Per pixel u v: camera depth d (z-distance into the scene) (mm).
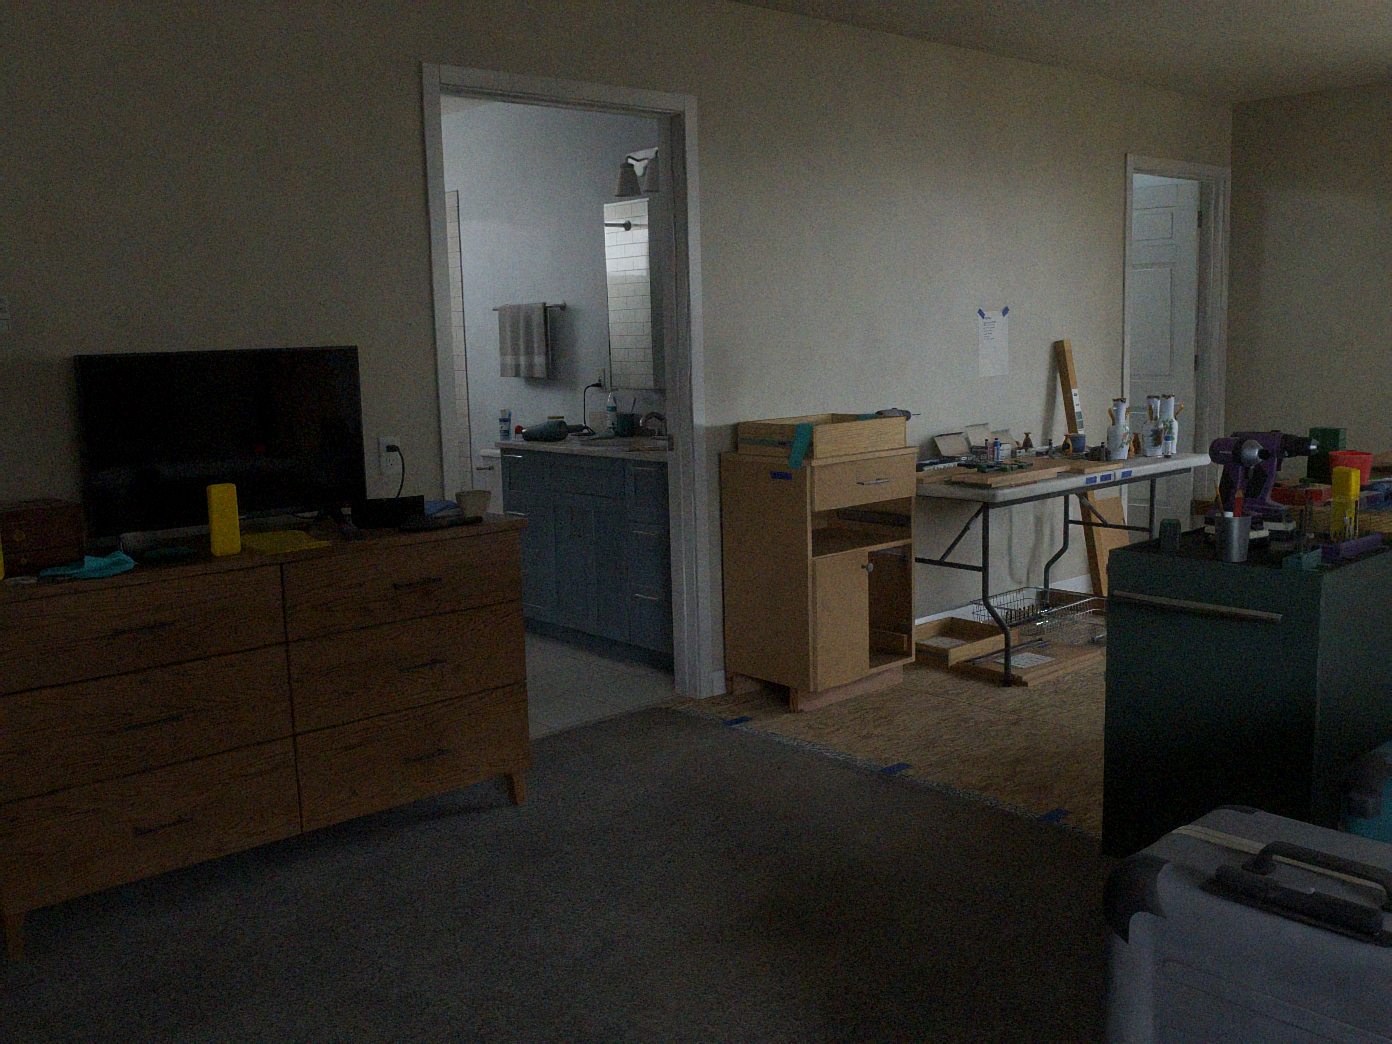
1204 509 3226
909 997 2547
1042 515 6007
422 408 3819
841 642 4440
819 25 4760
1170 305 7126
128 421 3119
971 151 5417
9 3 2996
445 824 3525
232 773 3052
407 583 3276
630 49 4201
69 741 2799
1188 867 1435
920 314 5292
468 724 3478
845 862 3203
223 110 3352
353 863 3277
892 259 5147
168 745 2945
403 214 3721
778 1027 2451
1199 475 7155
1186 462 5291
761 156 4627
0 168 3018
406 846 3379
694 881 3117
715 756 4029
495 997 2592
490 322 6514
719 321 4566
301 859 3309
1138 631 2768
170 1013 2555
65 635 2775
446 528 3381
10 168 3032
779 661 4484
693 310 4463
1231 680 2621
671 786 3774
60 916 3005
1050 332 5917
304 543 3121
